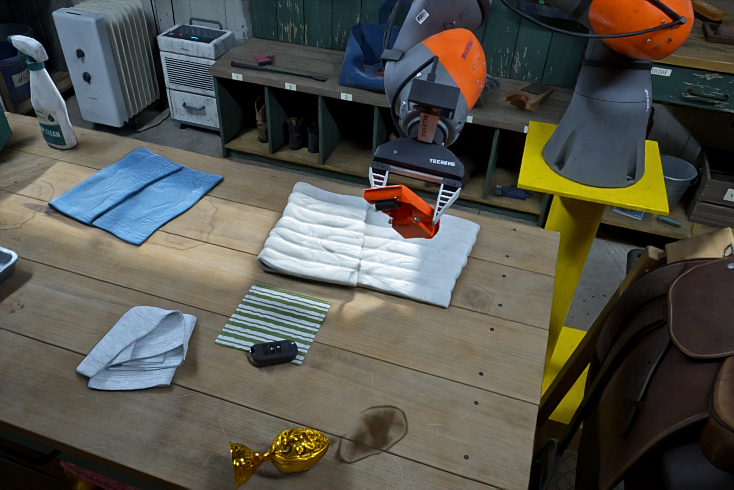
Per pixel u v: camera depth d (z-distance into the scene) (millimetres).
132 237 1167
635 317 982
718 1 2212
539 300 1078
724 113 1971
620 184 1354
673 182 2304
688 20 1121
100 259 1122
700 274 919
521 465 821
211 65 2646
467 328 1018
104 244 1156
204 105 2973
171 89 2990
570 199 1466
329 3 2702
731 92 1908
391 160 853
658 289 957
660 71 1936
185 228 1204
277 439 783
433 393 910
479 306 1060
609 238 2534
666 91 1969
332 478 796
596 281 2317
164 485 797
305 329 1002
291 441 775
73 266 1104
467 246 1169
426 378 932
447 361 960
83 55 2756
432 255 1147
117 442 826
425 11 999
